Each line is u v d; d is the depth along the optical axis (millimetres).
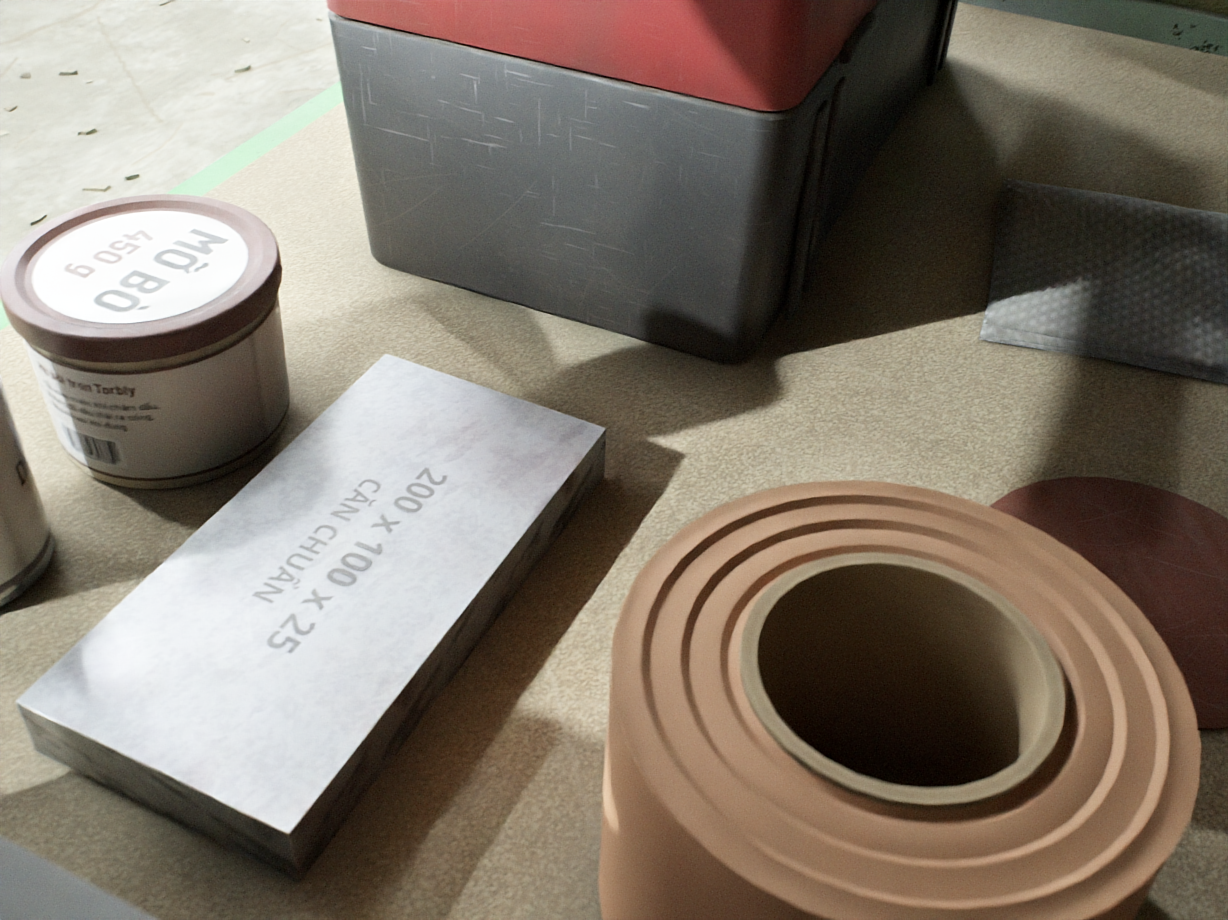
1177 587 476
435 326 586
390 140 566
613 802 324
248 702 392
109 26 1294
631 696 307
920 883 272
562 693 430
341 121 733
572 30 496
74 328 447
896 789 287
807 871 273
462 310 596
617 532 489
